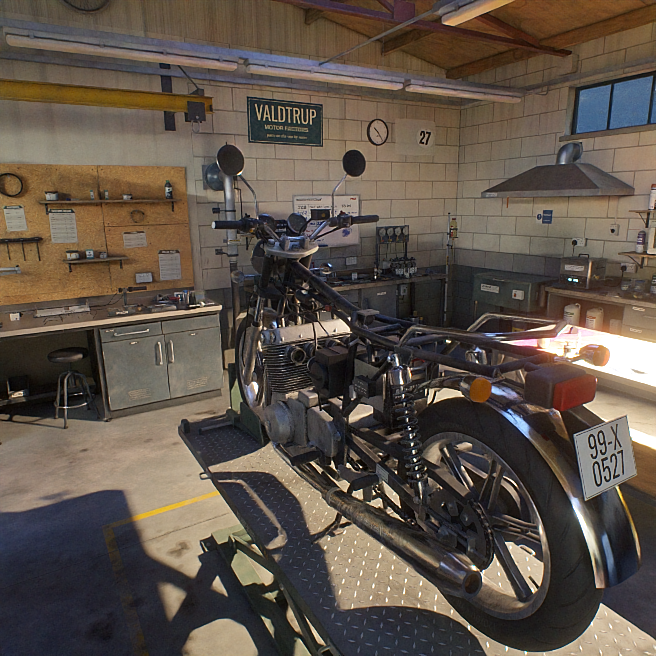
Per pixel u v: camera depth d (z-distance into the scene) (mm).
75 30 3219
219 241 5342
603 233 5225
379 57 5872
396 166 6295
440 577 1148
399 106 6144
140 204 4841
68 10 4283
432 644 1378
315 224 5866
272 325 2339
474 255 6772
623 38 4803
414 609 1497
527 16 4804
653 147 4709
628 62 4746
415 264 6160
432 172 6601
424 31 5250
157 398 4474
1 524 2951
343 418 1682
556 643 1148
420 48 5856
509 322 6423
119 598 2379
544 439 1085
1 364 4549
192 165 5048
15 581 2499
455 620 1455
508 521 1265
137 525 2918
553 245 5738
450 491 1297
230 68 3743
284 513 1970
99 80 4499
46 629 2212
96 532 2862
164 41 3490
